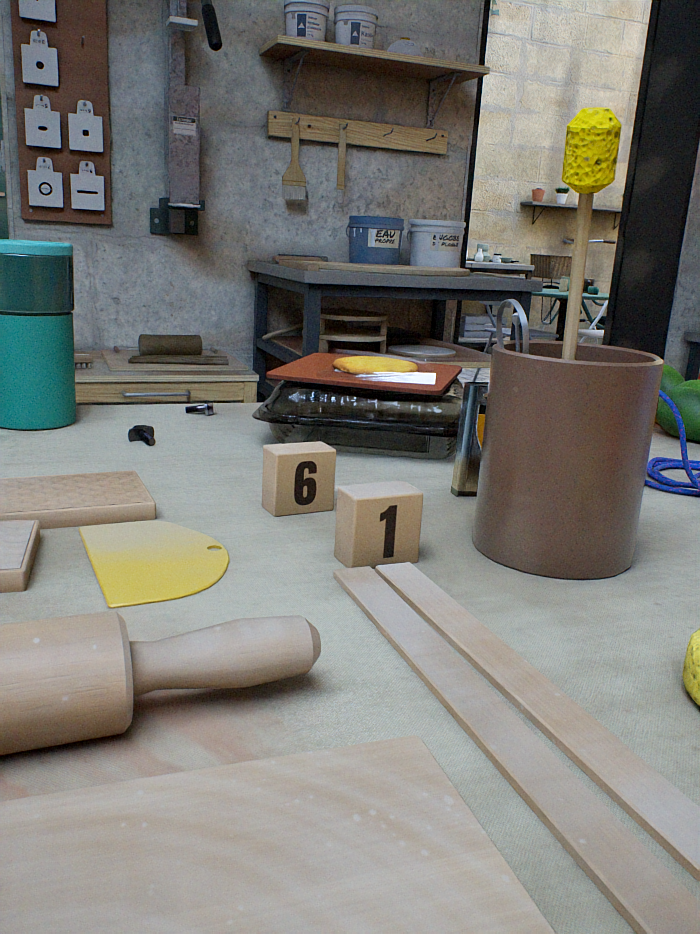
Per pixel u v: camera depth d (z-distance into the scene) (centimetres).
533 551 52.4
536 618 46.6
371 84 253.0
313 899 24.6
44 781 30.8
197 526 57.8
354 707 36.7
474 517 63.3
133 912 23.8
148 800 28.4
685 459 70.3
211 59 235.1
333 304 267.0
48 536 54.4
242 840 26.8
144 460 73.3
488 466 54.5
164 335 228.1
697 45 298.0
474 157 271.1
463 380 612.3
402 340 253.7
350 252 252.0
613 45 725.3
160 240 243.0
